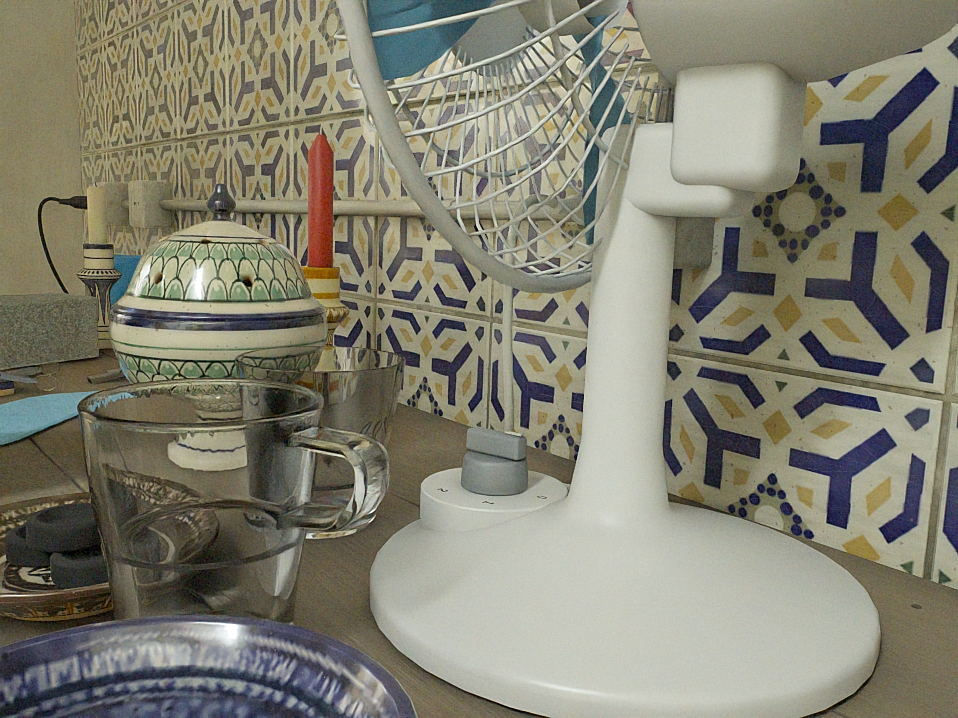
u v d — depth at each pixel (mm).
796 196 460
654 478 355
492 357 673
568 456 612
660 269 343
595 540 344
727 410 503
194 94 1119
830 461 454
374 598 345
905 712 297
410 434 656
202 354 476
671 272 349
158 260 493
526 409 645
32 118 2448
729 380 501
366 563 407
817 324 455
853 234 437
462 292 698
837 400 449
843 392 446
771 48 290
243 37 990
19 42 2404
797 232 461
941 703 304
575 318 597
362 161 805
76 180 2539
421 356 750
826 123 444
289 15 899
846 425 446
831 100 441
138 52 1278
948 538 411
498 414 672
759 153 302
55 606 318
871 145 427
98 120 1465
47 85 2460
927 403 413
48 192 2498
